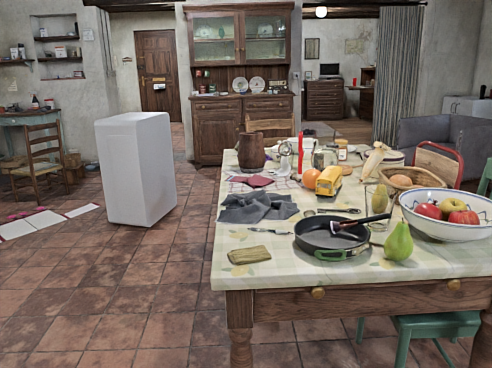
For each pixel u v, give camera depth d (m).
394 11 4.550
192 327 1.711
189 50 4.156
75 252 2.451
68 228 2.832
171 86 7.959
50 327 1.726
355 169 1.574
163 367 1.478
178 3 4.246
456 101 4.395
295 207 1.169
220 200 1.259
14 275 2.183
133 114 2.890
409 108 4.918
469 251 0.866
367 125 7.071
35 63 4.396
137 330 1.697
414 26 4.612
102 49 4.425
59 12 4.229
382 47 4.679
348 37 7.676
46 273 2.200
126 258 2.357
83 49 4.366
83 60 4.404
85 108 4.580
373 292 0.885
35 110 4.441
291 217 1.101
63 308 1.866
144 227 2.815
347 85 7.984
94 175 4.258
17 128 4.627
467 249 0.876
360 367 1.449
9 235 2.722
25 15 4.227
